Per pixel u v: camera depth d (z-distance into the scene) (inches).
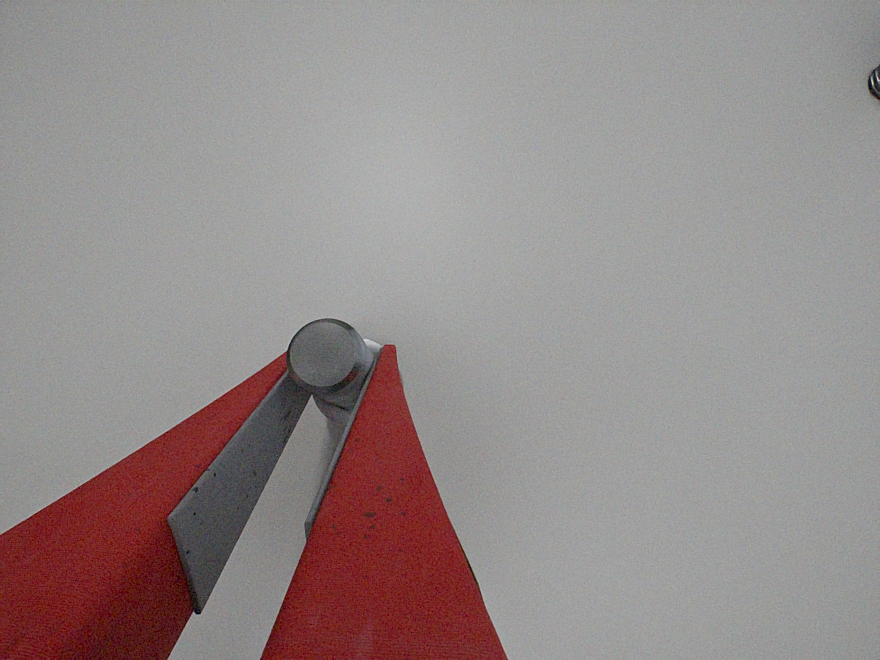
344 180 8.19
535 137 8.34
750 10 8.92
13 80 8.81
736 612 6.49
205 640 6.52
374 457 3.67
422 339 7.49
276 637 2.34
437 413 7.21
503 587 6.62
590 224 7.92
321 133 8.43
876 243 7.75
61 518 3.10
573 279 7.69
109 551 2.84
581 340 7.45
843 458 6.96
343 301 7.67
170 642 3.20
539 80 8.62
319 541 2.90
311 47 8.88
